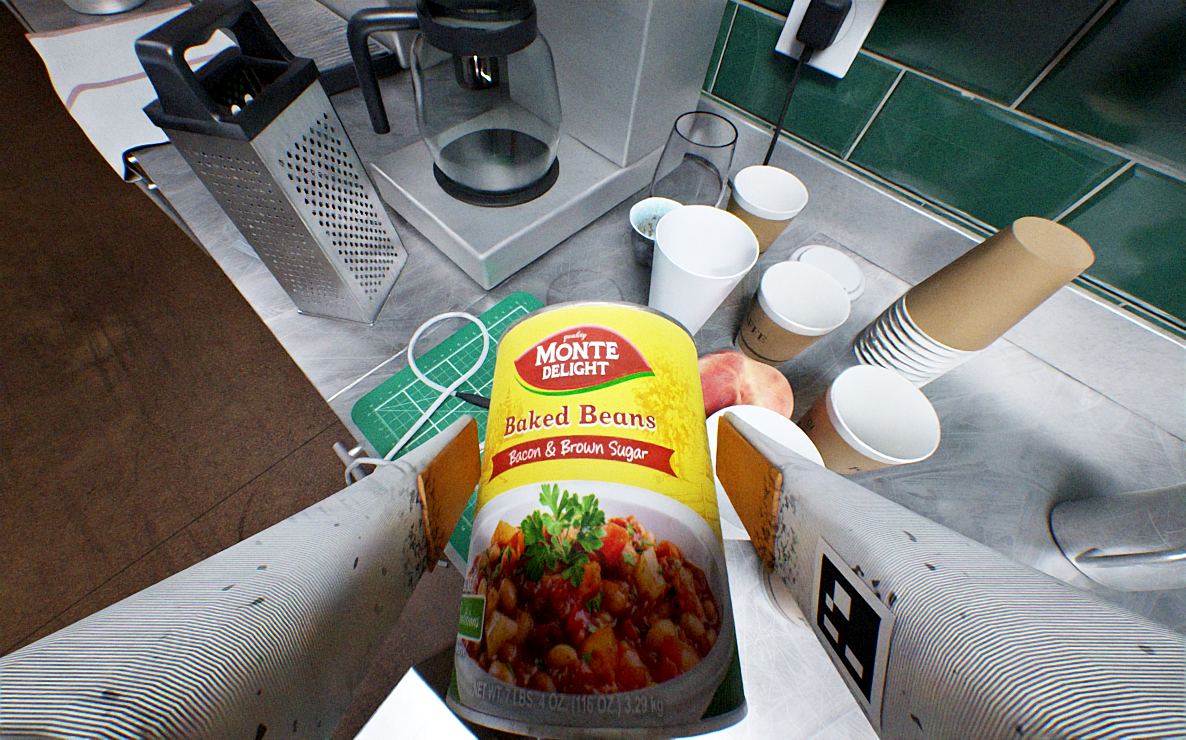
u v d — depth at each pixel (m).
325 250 0.342
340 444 0.441
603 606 0.084
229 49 0.298
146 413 1.273
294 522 0.061
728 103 0.543
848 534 0.059
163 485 1.168
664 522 0.095
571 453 0.100
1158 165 0.333
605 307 0.122
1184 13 0.286
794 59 0.461
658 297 0.386
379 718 0.342
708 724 0.079
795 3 0.421
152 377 1.335
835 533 0.061
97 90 0.603
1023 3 0.330
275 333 0.413
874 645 0.051
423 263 0.473
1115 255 0.378
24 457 1.184
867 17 0.390
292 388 1.345
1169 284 0.366
